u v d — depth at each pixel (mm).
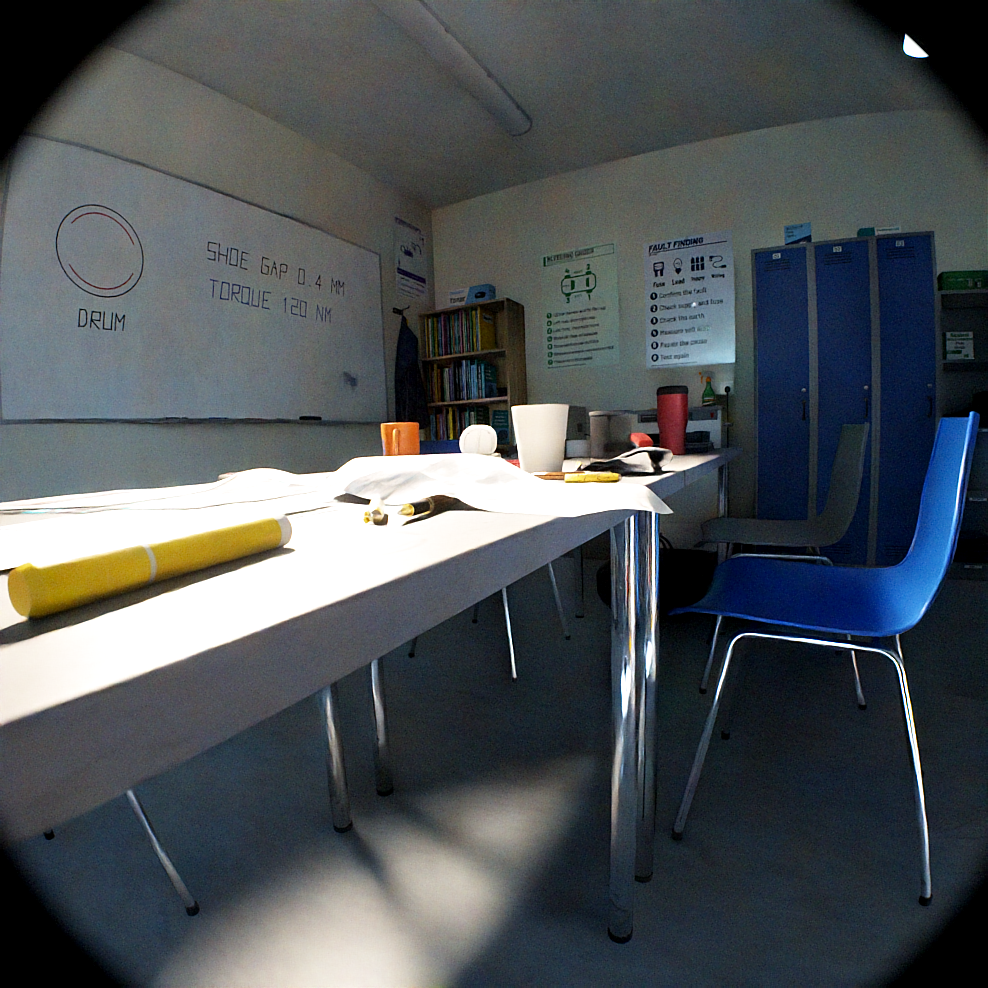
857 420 2713
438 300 4375
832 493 1752
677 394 1349
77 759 93
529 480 510
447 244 4274
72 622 139
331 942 792
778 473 2936
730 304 3335
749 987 672
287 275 3027
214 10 1920
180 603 158
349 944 790
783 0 1966
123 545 170
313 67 2440
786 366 2850
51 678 101
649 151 3440
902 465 2631
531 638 2158
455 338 4038
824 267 2693
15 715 85
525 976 731
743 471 3434
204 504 448
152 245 2299
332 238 3328
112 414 2191
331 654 156
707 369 3465
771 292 2837
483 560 237
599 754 1330
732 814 1067
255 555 233
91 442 2126
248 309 2803
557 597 2101
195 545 196
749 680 1688
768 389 2909
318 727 1506
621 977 718
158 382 2376
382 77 2579
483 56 2463
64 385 2002
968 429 716
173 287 2412
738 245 3276
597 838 1030
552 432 691
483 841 1036
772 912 805
